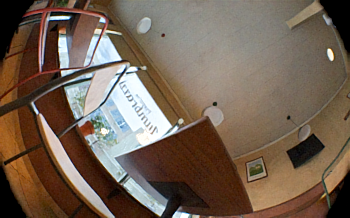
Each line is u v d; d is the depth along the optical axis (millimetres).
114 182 532
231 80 1557
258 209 700
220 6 1052
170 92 2033
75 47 325
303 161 608
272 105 1350
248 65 1332
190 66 1757
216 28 1292
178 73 1900
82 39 322
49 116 404
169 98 1899
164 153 335
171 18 1480
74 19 325
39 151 243
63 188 289
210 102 1859
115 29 1576
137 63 1693
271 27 824
